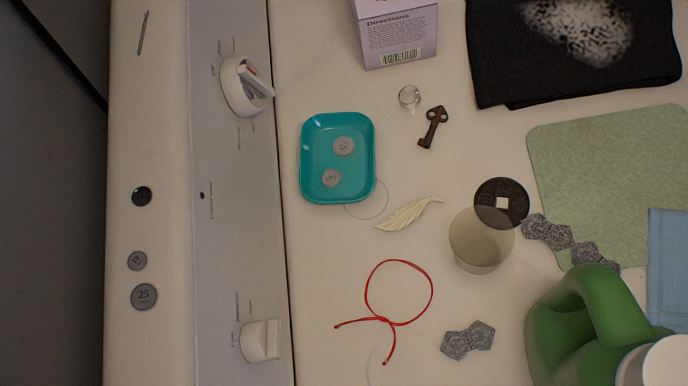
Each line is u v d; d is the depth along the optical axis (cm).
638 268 73.8
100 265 94.8
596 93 80.6
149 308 59.7
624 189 76.5
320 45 87.9
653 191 76.1
